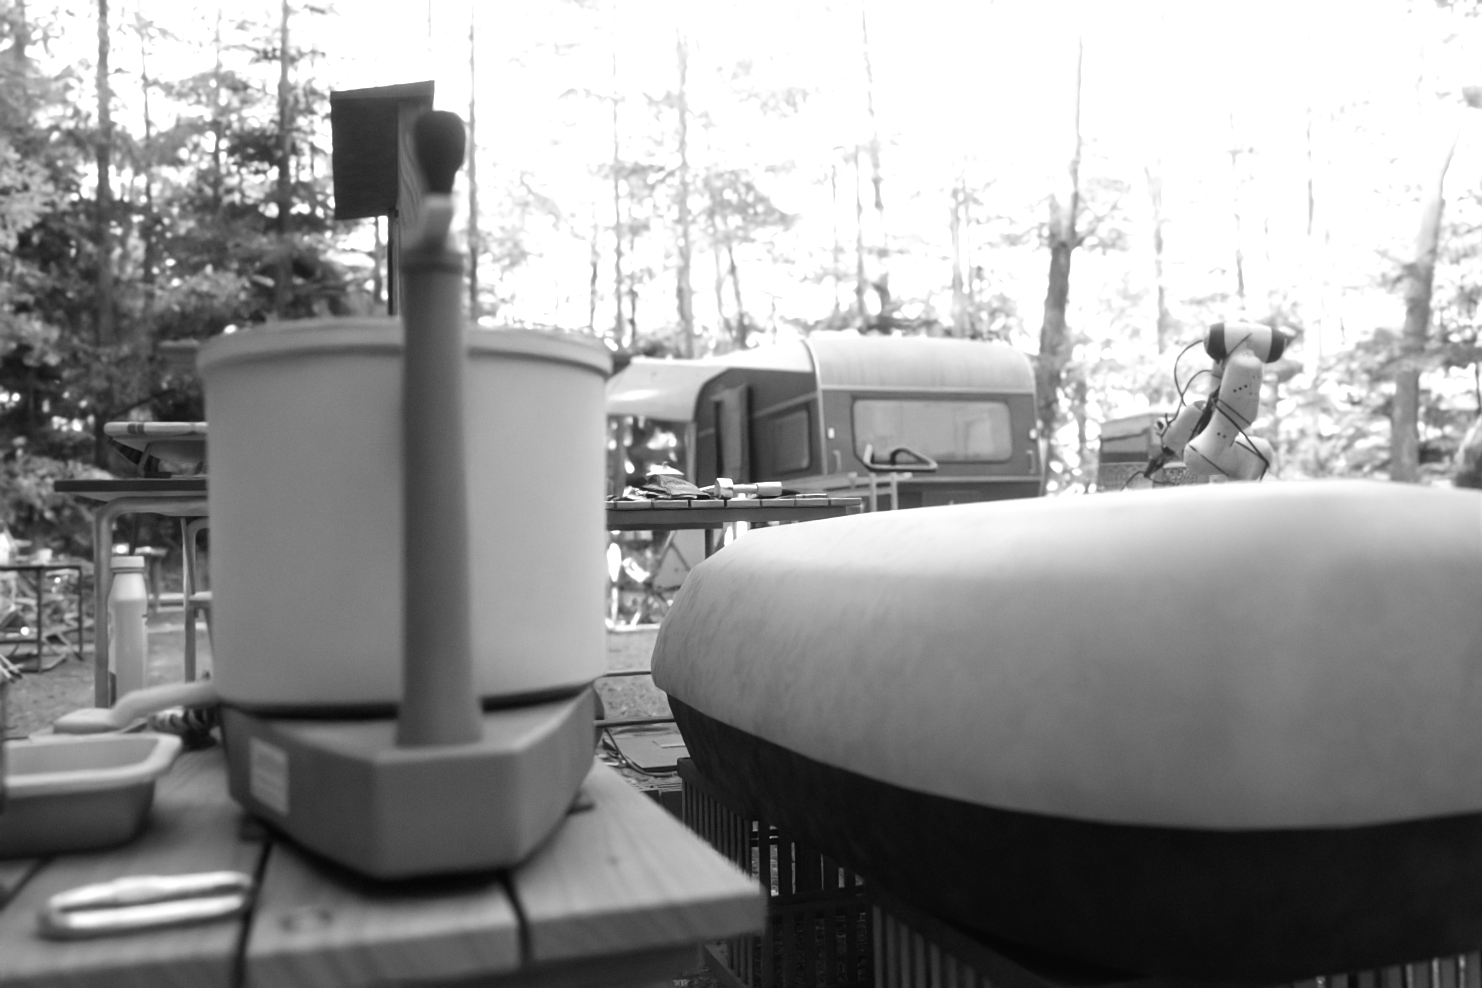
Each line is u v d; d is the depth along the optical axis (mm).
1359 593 794
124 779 771
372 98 2642
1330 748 760
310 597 782
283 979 580
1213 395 3462
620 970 713
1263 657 780
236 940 600
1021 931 895
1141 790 778
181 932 609
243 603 806
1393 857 789
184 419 20636
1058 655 842
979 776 856
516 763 674
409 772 652
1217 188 23088
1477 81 25041
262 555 796
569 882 689
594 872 710
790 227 22702
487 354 812
